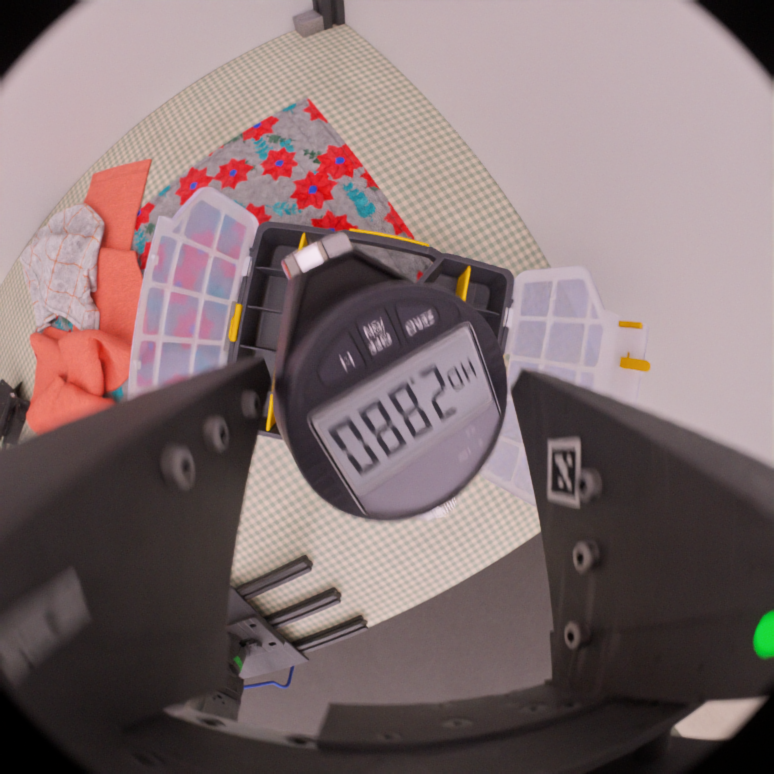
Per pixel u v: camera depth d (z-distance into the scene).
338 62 0.363
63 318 0.376
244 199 0.379
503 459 0.433
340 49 0.360
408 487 0.096
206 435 0.058
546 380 0.083
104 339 0.339
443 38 0.250
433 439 0.097
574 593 0.057
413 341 0.089
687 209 0.169
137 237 0.374
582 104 0.191
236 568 0.432
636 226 0.234
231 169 0.373
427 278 0.359
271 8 0.278
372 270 0.097
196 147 0.368
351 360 0.083
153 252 0.219
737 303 0.166
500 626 1.419
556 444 0.075
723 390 0.219
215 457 0.063
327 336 0.079
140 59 0.236
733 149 0.098
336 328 0.081
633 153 0.184
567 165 0.263
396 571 0.442
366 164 0.386
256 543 0.429
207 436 0.058
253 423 0.087
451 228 0.400
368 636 1.385
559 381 0.082
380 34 0.322
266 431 0.363
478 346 0.098
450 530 0.440
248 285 0.344
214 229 0.381
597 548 0.053
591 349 0.425
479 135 0.350
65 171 0.313
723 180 0.122
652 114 0.140
